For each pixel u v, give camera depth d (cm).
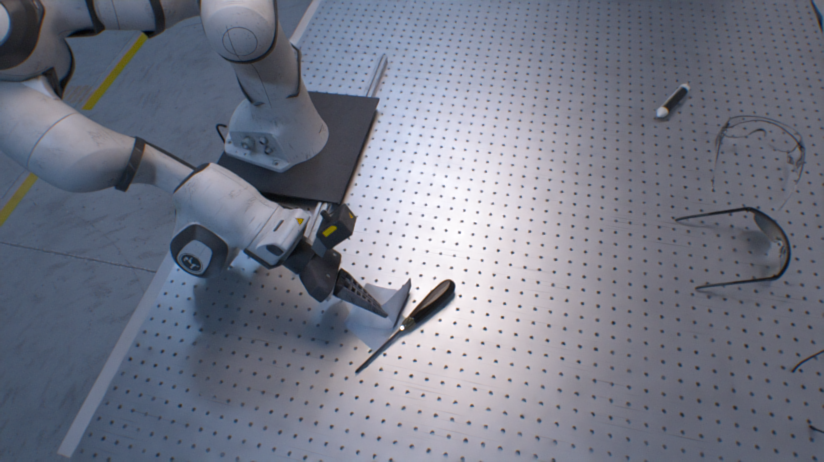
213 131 218.4
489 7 131.0
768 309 79.7
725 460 68.3
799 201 90.5
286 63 86.6
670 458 69.1
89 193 204.6
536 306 83.6
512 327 81.9
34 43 65.3
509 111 109.7
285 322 85.9
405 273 89.4
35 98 68.4
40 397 157.3
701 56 113.9
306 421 76.4
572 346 79.3
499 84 114.2
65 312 174.0
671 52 115.5
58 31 70.8
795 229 87.2
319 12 136.5
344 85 118.6
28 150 67.1
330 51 126.3
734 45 115.1
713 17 121.8
